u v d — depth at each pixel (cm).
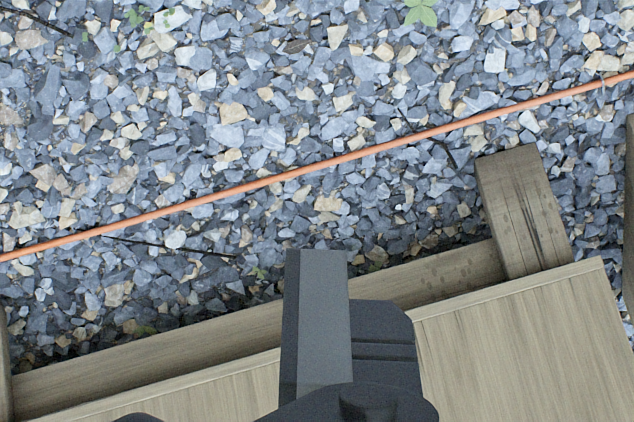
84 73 187.5
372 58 195.9
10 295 212.6
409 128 207.1
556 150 215.1
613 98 210.0
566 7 196.6
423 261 209.5
